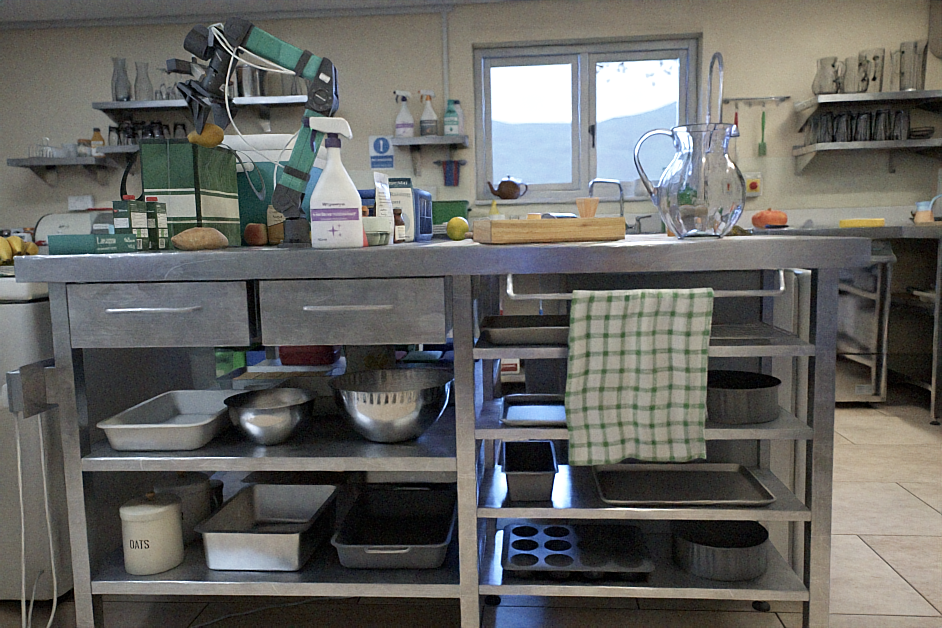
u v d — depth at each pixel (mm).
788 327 1773
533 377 2425
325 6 4246
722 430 1511
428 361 2373
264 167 2360
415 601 1890
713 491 1630
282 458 1590
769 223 4042
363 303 1515
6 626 1831
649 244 1437
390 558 1654
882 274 3581
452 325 1674
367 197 2377
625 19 4196
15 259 1541
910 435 3252
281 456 1595
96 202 4559
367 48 4325
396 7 4270
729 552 1572
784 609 1815
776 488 1646
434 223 4171
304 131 1819
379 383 1847
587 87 4380
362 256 1484
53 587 1861
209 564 1685
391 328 1517
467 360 1532
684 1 4161
